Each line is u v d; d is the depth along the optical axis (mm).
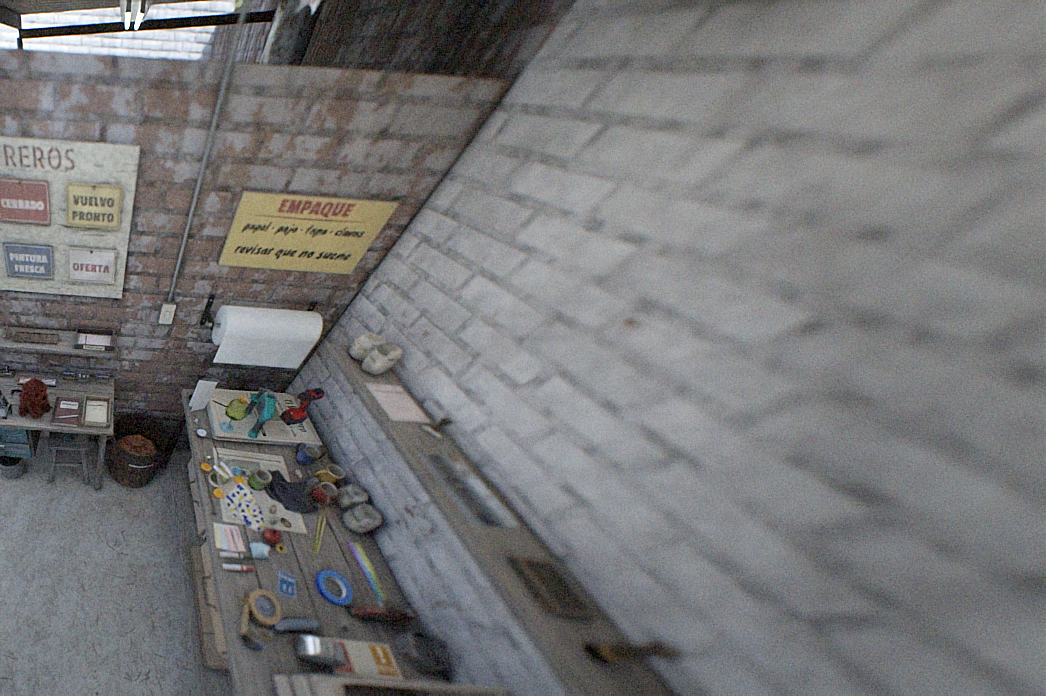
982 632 435
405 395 1224
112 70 1043
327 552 1307
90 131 1161
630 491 728
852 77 539
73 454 2606
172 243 1439
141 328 1799
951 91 474
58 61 1033
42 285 1619
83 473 2490
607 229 793
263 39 2852
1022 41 438
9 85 1083
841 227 539
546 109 925
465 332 1083
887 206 508
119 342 1886
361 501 1369
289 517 1403
